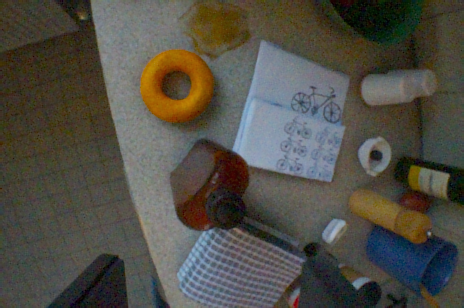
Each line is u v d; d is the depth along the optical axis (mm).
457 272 492
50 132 1161
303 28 441
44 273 1245
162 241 440
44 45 1090
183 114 386
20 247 1195
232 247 397
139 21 378
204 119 426
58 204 1218
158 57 367
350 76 477
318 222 509
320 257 84
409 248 446
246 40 421
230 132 439
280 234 471
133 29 378
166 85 404
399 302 580
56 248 1244
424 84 405
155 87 372
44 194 1194
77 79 1155
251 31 421
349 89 481
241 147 429
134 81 391
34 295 1246
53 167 1187
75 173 1218
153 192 424
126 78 388
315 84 451
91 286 63
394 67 500
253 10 416
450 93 450
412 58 510
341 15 445
